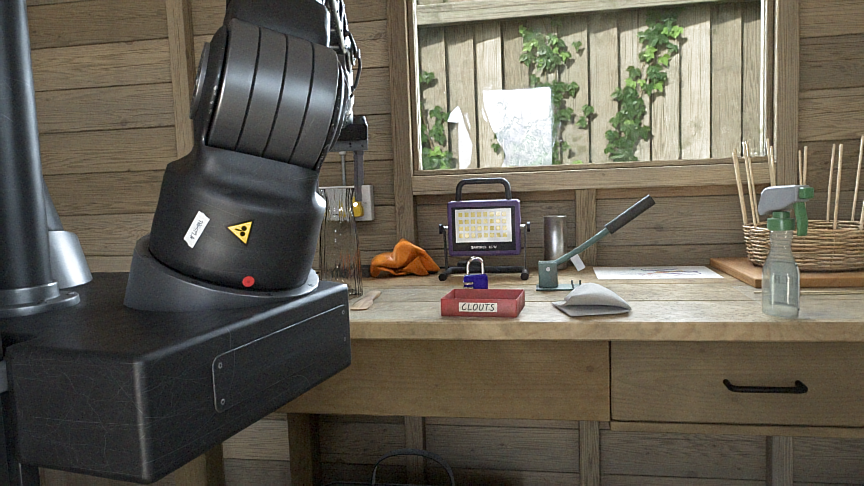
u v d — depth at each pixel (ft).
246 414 1.564
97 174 5.809
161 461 1.309
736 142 7.234
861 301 3.376
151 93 5.640
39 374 1.359
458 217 4.626
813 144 4.774
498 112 7.614
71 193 5.873
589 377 3.265
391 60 5.102
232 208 1.663
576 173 4.944
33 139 1.786
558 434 5.322
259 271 1.730
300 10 1.853
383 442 5.595
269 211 1.693
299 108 1.678
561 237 4.797
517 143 7.610
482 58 7.651
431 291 4.162
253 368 1.582
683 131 7.355
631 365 3.217
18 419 1.396
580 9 7.231
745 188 4.885
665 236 5.019
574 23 7.422
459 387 3.388
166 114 5.635
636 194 5.026
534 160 7.603
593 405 3.276
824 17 4.677
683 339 3.088
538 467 5.380
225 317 1.590
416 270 4.777
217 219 1.668
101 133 5.761
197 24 5.505
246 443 5.823
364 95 5.316
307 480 5.323
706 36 7.180
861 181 4.743
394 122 5.147
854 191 4.761
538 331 3.204
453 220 4.635
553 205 5.142
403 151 5.158
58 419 1.353
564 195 5.121
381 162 5.348
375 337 3.353
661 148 7.402
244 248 1.696
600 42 7.398
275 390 1.676
